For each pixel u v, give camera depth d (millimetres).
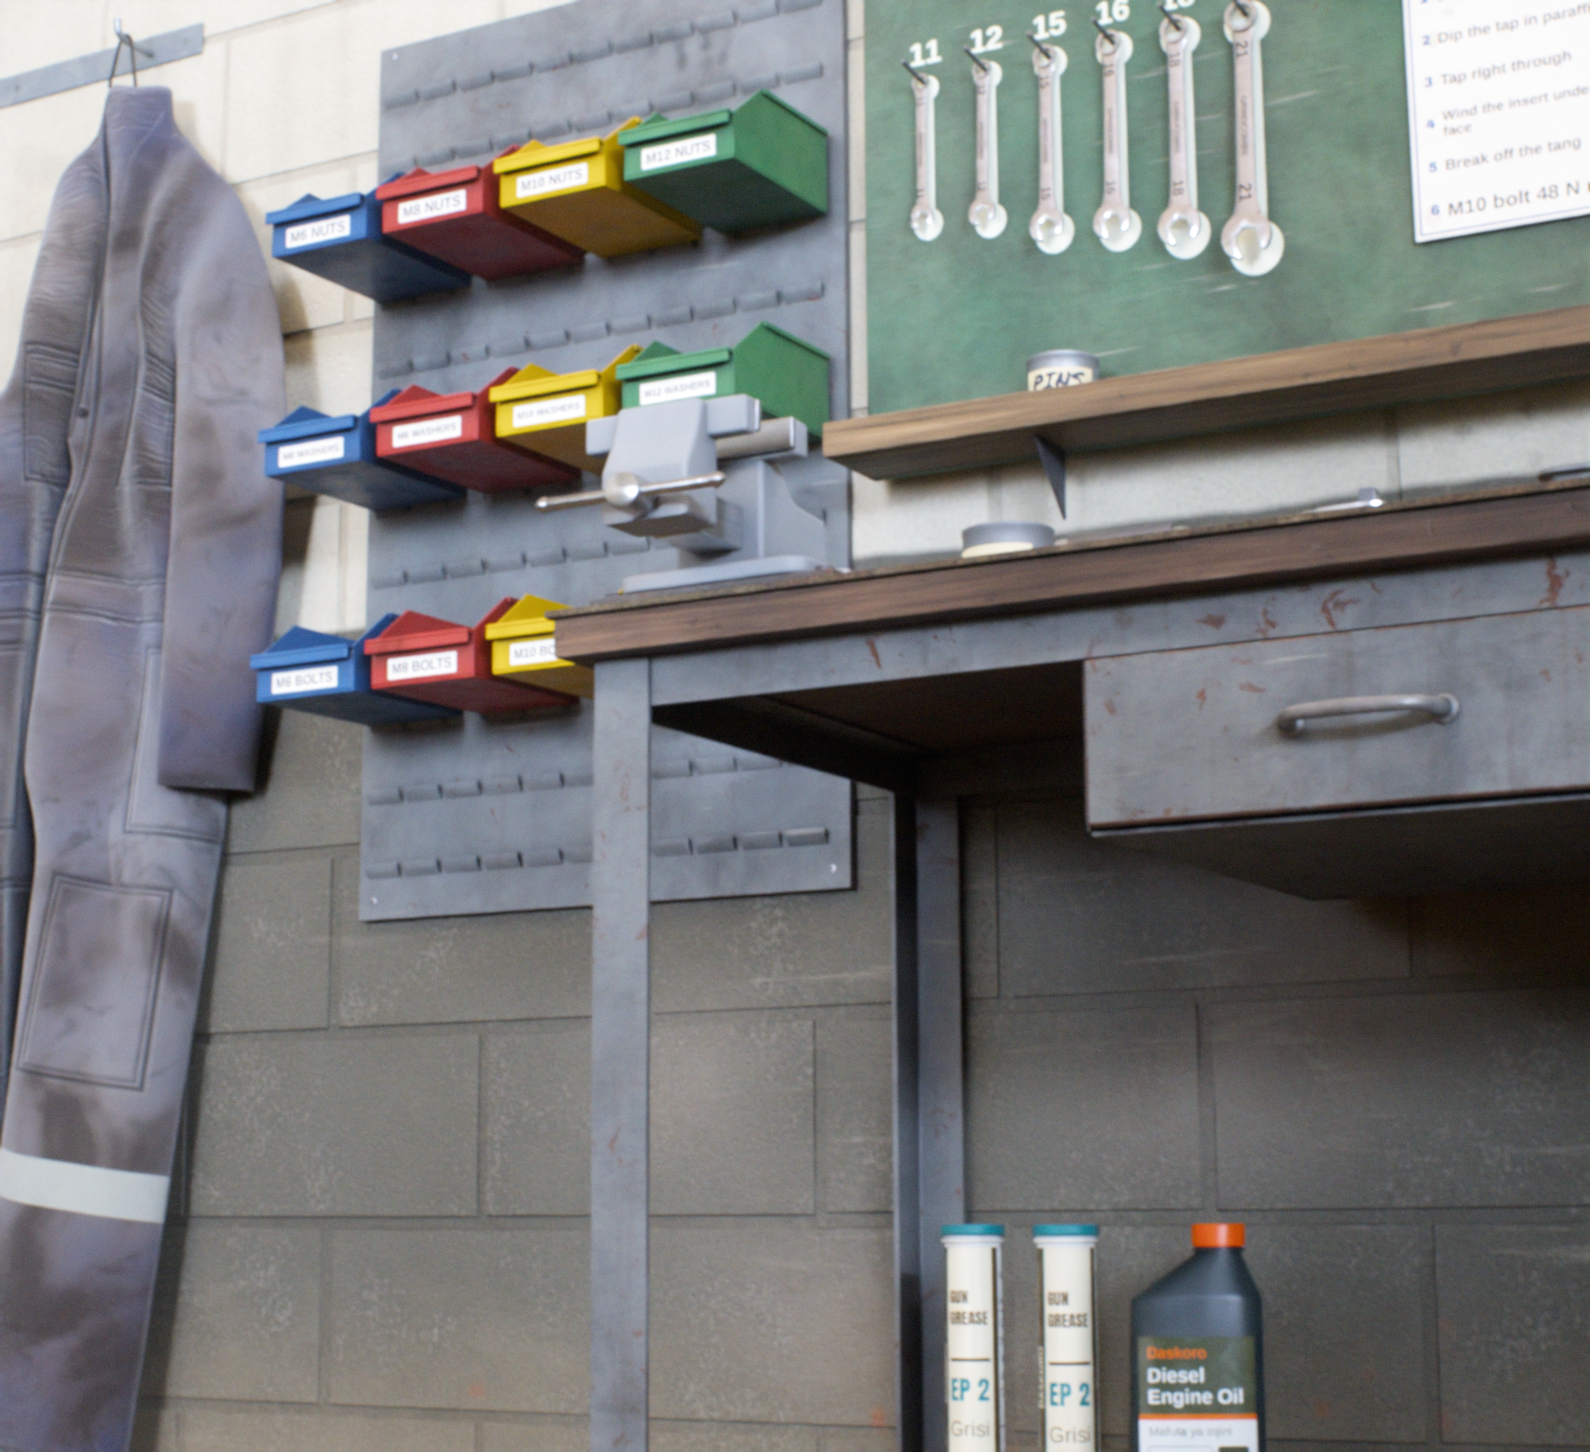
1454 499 1872
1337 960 2484
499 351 3026
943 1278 2608
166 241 3242
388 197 2871
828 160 2863
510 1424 2831
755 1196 2732
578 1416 2794
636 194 2803
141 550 3163
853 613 2092
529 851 2900
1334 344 2437
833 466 2802
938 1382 2594
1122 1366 2521
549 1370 2816
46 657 3162
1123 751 1992
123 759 3137
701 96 2948
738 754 2804
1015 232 2716
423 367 3076
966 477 2743
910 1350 2587
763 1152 2736
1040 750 2640
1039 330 2687
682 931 2821
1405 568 1918
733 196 2789
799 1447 2666
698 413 2096
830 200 2854
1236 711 1955
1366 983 2470
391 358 3105
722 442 2180
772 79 2906
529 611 2784
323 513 3137
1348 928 2484
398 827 2997
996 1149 2616
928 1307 2611
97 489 3218
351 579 3103
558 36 3062
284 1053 3044
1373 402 2500
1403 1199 2421
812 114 2882
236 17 3326
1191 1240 2508
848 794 2735
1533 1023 2390
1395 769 1892
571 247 2965
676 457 2078
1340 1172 2452
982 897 2665
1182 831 1983
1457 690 1880
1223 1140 2509
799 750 2497
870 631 2116
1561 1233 2349
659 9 3000
